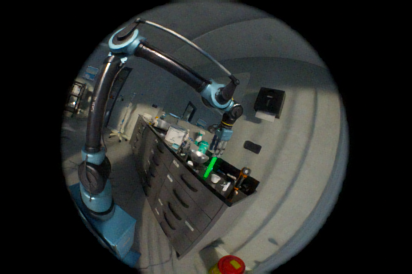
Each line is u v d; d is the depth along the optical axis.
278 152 0.827
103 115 0.259
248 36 0.865
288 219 0.579
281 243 0.503
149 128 1.592
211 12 0.710
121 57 0.222
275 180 0.782
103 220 0.240
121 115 2.719
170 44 1.805
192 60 2.038
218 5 0.531
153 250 0.582
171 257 0.588
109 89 0.240
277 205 0.698
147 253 0.513
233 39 1.041
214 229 0.584
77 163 0.782
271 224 0.662
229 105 0.421
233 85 0.370
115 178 1.216
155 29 1.245
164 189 0.925
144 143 1.589
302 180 0.617
